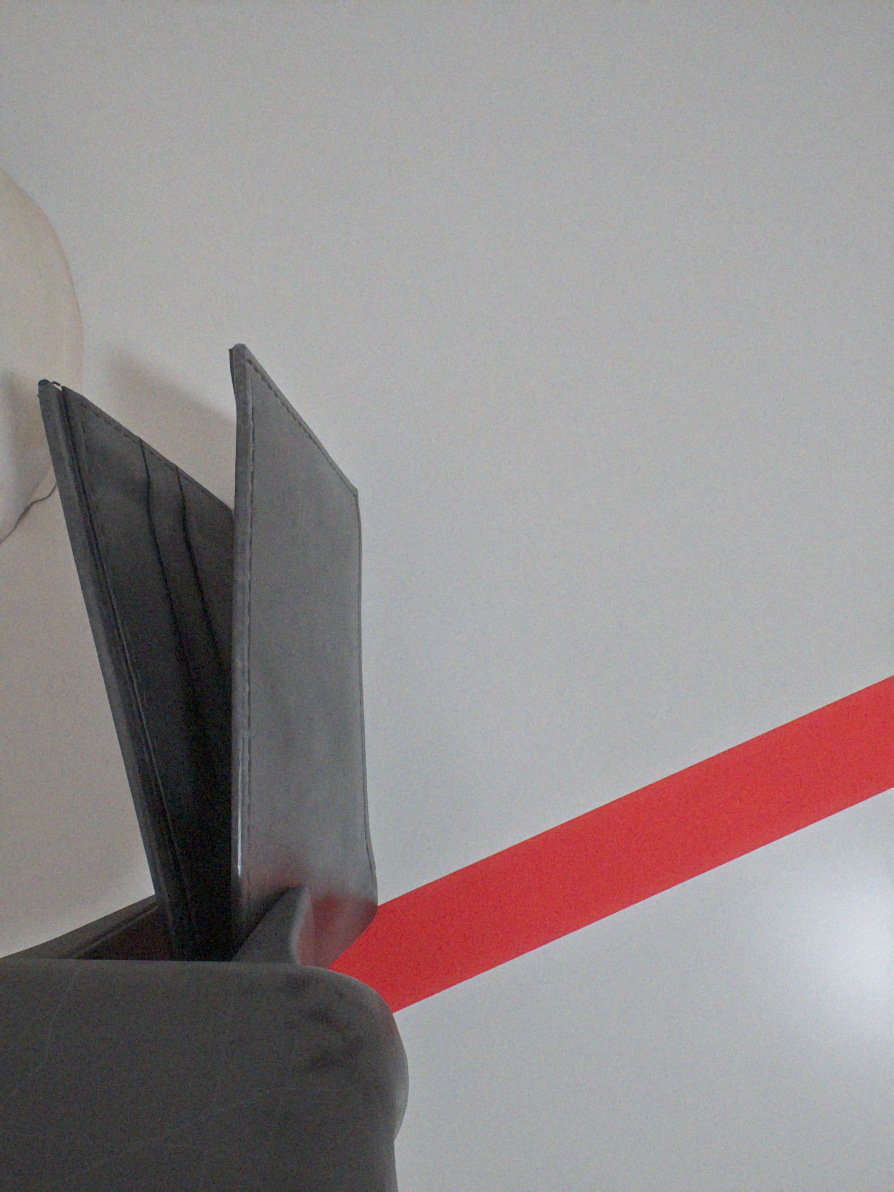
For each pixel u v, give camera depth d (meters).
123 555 0.135
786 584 0.206
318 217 0.224
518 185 0.223
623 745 0.202
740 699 0.203
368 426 0.215
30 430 0.200
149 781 0.121
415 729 0.205
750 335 0.216
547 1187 0.190
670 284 0.218
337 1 0.233
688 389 0.214
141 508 0.151
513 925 0.197
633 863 0.198
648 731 0.203
